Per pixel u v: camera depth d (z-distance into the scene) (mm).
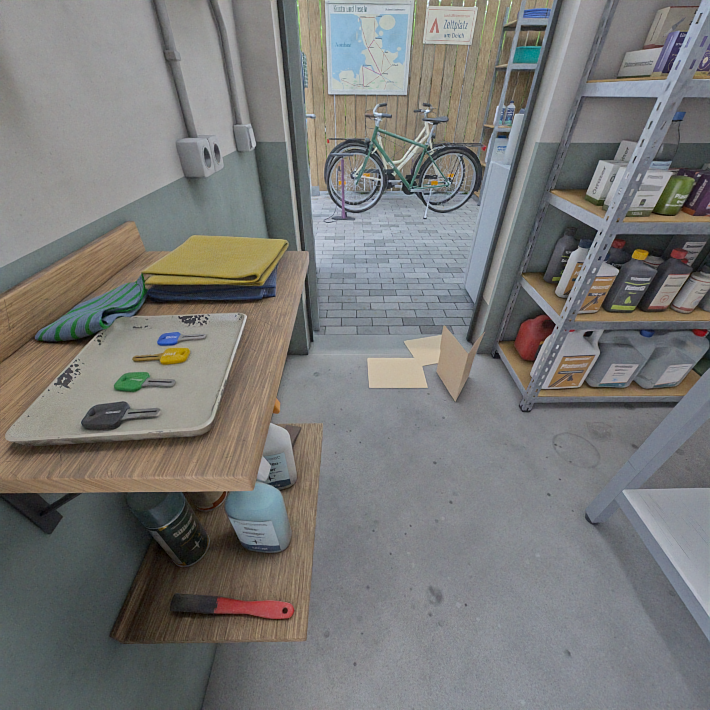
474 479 1276
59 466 240
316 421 1499
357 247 3198
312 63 3884
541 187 1355
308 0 3568
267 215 1410
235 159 1048
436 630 917
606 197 1096
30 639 373
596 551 1077
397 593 984
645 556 1066
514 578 1016
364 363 1822
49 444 248
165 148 651
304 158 1477
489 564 1046
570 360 1405
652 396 1500
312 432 827
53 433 259
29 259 374
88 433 259
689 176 1084
